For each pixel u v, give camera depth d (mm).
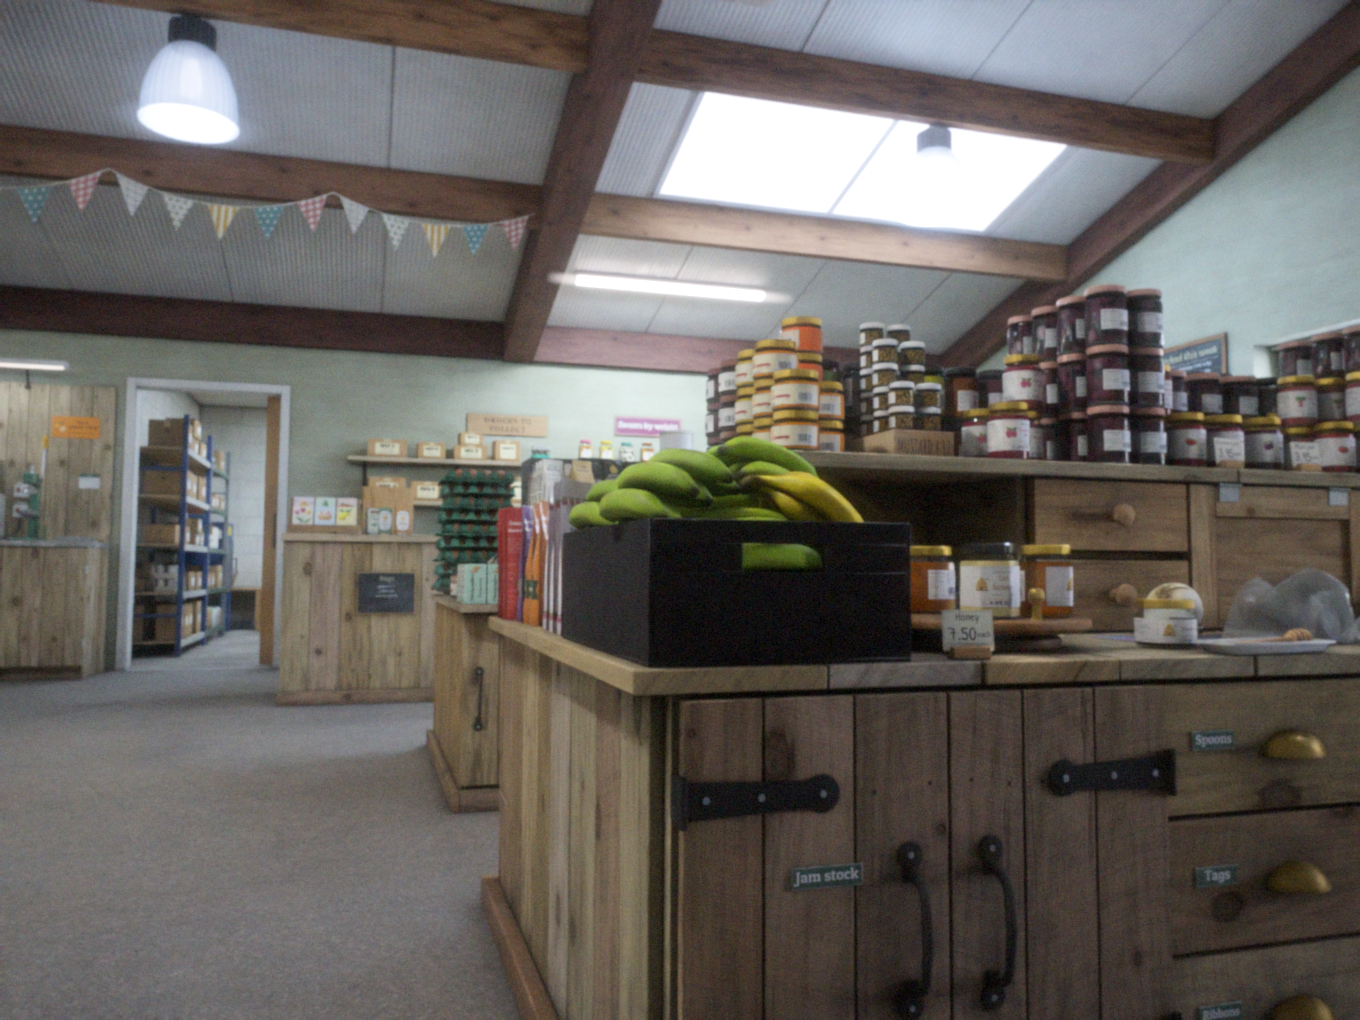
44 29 5125
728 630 1139
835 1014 1126
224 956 1967
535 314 7631
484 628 3194
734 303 8265
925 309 8589
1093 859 1234
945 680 1202
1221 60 5943
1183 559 1882
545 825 1734
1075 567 1786
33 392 7326
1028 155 6654
